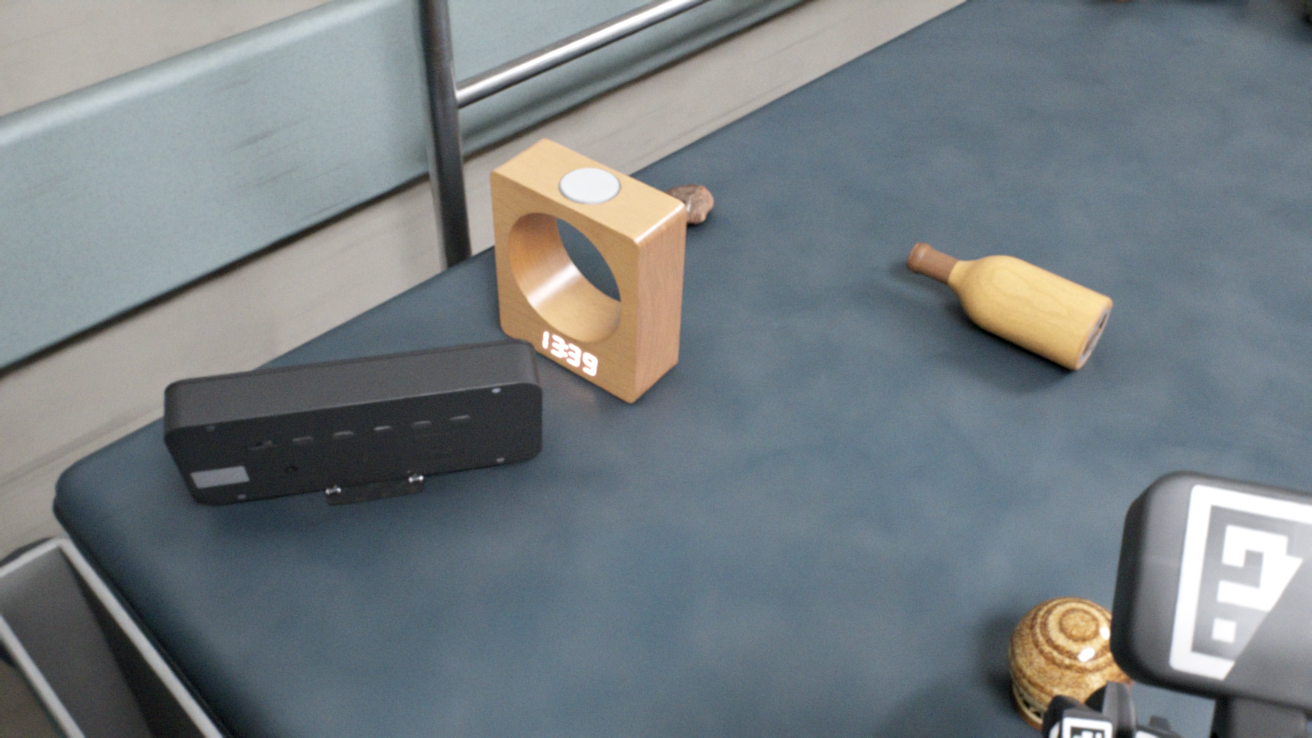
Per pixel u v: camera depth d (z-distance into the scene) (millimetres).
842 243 845
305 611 604
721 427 709
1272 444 717
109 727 545
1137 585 259
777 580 630
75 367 837
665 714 570
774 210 871
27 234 735
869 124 962
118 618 446
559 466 682
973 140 951
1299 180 928
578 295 743
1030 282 744
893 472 689
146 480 662
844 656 597
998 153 938
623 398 720
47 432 848
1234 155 950
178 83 755
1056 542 656
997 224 869
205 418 583
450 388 605
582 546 641
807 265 826
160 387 899
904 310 795
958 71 1030
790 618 613
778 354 758
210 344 912
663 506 663
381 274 1004
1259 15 1131
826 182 900
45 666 498
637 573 629
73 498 657
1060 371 757
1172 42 1084
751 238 845
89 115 724
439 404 611
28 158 711
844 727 569
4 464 837
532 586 621
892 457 697
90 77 737
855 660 596
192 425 580
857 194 890
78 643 505
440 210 873
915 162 924
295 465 631
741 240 843
